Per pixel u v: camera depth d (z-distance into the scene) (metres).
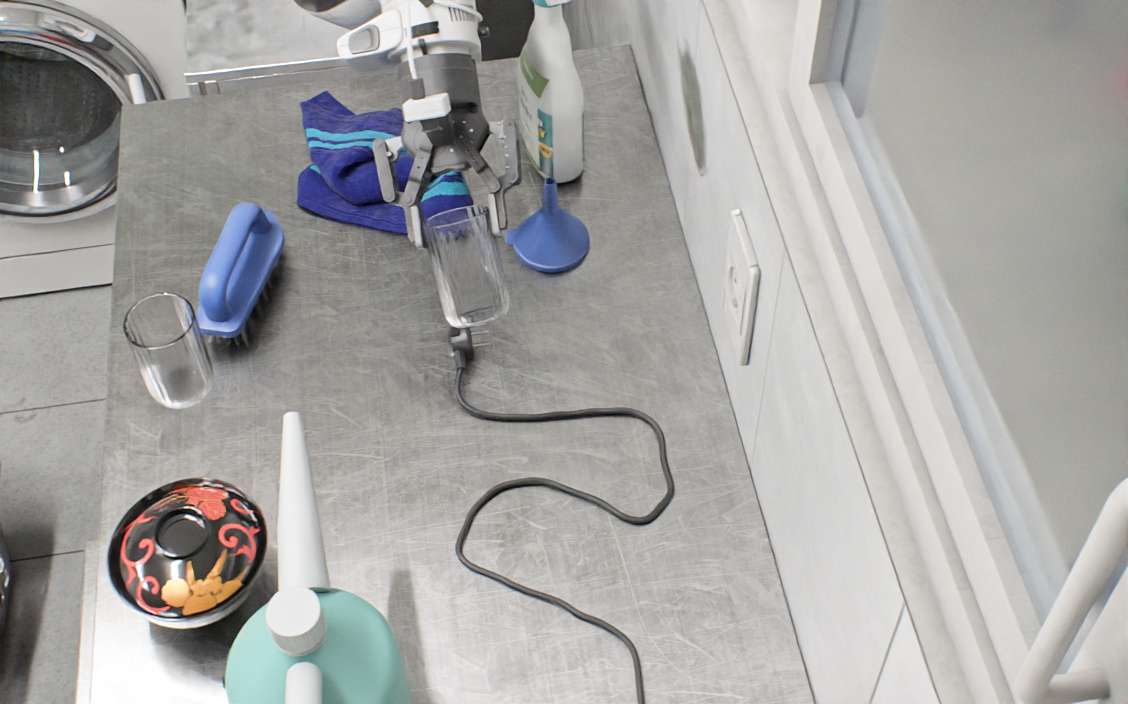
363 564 1.258
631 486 1.303
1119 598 0.656
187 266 1.478
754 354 1.233
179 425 1.354
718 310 1.366
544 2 1.395
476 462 1.322
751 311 1.202
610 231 1.498
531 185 1.541
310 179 1.530
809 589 1.143
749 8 1.187
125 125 1.611
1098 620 0.681
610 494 1.298
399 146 1.330
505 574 1.249
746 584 1.239
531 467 1.317
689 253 1.480
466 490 1.303
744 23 1.196
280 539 1.105
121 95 2.257
